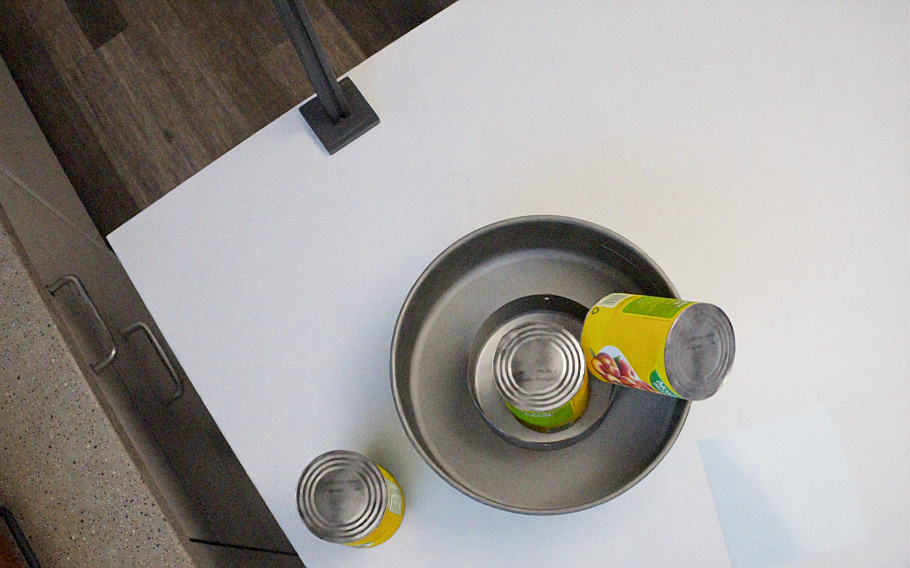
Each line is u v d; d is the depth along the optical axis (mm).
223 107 2050
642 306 817
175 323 991
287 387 965
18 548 924
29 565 865
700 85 1012
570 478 920
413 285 890
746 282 955
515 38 1043
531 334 851
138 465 951
